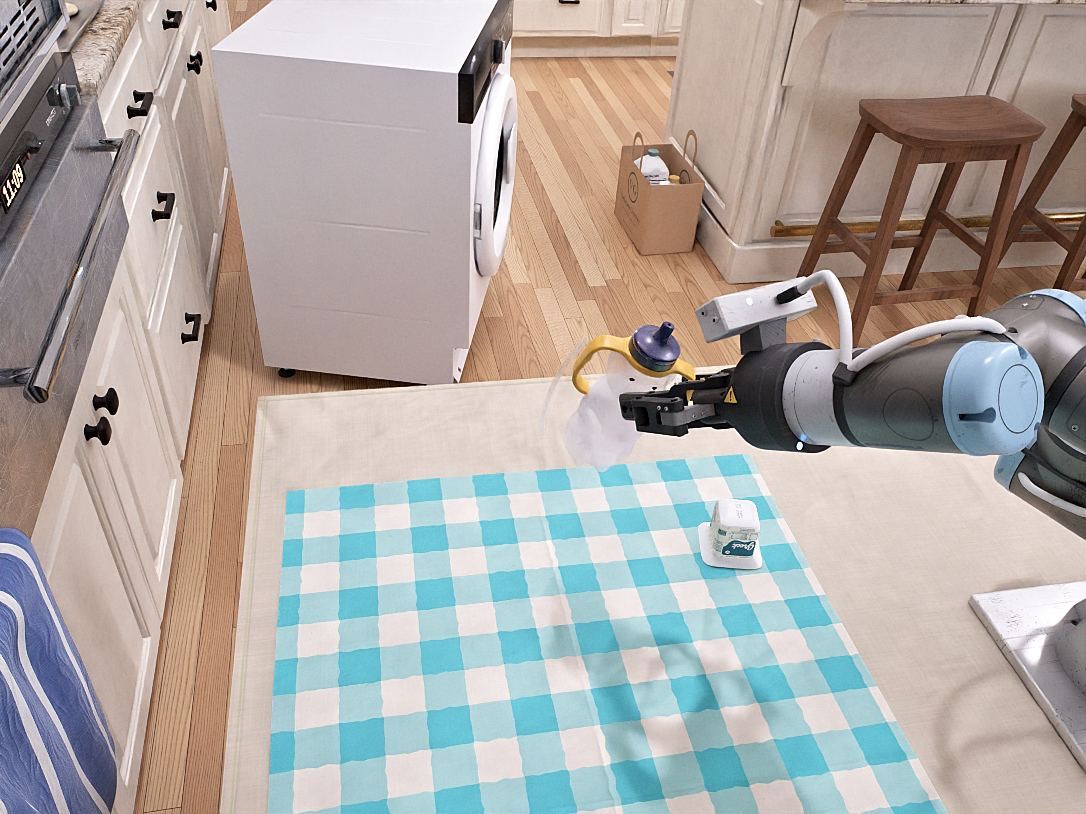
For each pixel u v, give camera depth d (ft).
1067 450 2.472
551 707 2.551
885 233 7.282
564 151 11.377
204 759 4.817
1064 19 7.963
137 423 4.745
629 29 13.882
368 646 2.675
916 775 2.452
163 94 6.169
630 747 2.468
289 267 6.638
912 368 1.650
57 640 2.358
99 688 3.771
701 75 9.210
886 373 1.692
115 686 3.992
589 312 8.480
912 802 2.390
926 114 7.205
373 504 3.132
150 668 4.584
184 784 4.704
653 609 2.844
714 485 3.307
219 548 5.967
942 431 1.601
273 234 6.476
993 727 2.585
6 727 2.067
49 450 3.226
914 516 3.244
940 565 3.064
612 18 13.760
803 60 7.544
